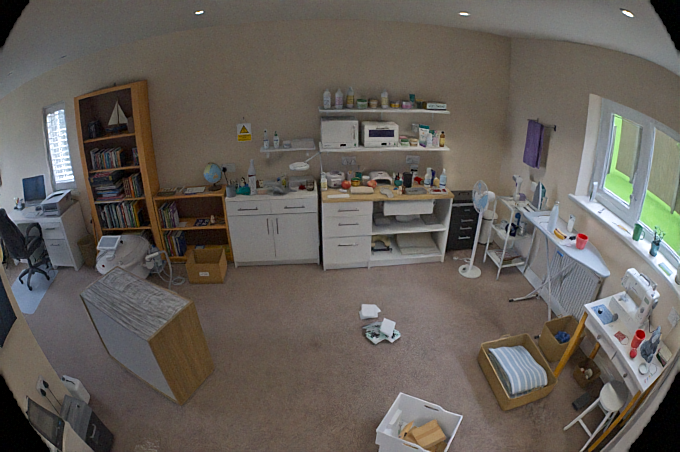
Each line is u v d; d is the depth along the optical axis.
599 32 1.400
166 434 1.828
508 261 3.512
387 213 3.514
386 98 3.393
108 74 3.089
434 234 4.067
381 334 2.831
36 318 2.541
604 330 1.668
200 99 3.380
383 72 3.470
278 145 3.576
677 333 1.177
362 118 3.653
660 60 1.119
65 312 2.763
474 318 2.994
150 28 2.304
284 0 1.919
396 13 2.587
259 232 3.584
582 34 1.725
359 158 3.831
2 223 2.406
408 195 3.477
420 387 2.338
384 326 2.813
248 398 2.235
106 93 3.150
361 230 3.554
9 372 0.880
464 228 3.861
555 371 2.171
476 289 3.382
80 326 2.636
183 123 3.458
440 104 3.463
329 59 3.365
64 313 2.745
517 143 3.618
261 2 1.926
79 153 3.393
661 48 0.817
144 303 2.109
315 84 3.458
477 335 2.792
